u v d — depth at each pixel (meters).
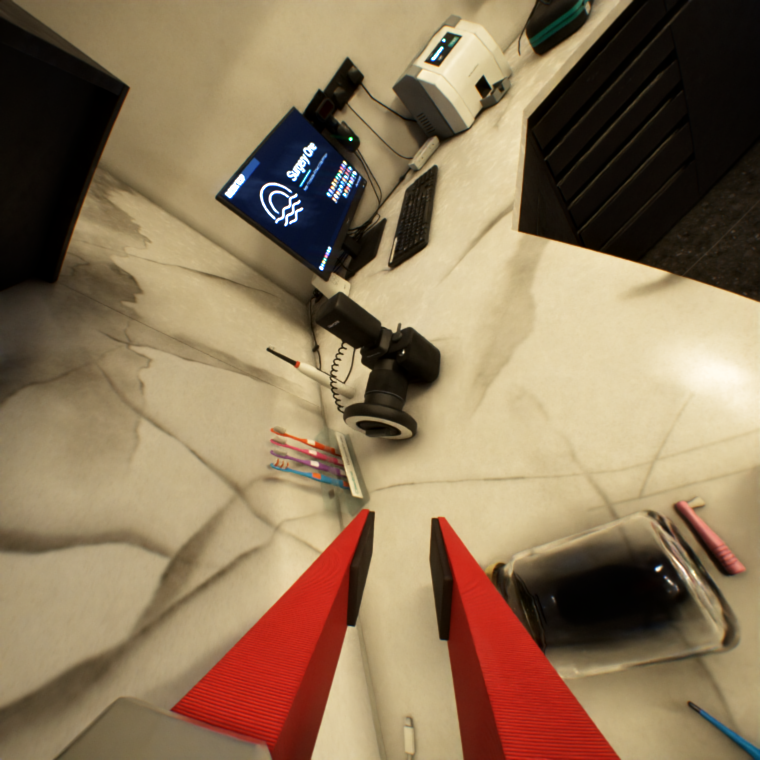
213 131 0.949
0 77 0.203
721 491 0.195
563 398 0.324
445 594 0.056
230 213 1.114
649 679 0.178
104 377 0.398
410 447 0.473
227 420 0.510
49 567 0.225
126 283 0.584
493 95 0.800
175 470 0.377
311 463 0.496
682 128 0.811
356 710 0.303
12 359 0.321
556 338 0.362
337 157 1.044
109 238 0.657
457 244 0.638
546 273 0.418
